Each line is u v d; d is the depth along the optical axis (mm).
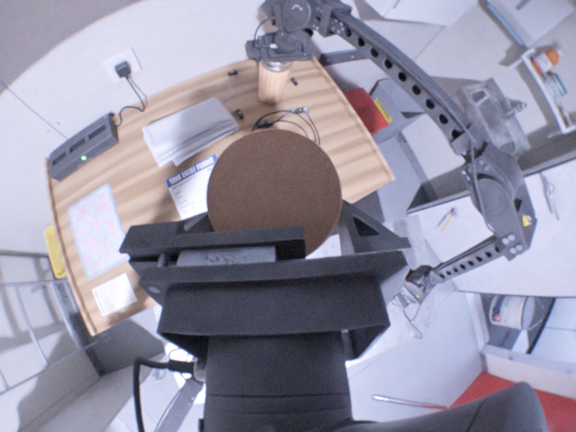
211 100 589
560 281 620
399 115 1194
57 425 350
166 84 594
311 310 72
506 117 737
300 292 77
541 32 309
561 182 474
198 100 613
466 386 1434
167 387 847
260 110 639
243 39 575
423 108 267
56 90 337
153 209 545
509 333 1616
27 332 581
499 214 224
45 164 472
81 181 514
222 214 135
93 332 438
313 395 57
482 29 615
